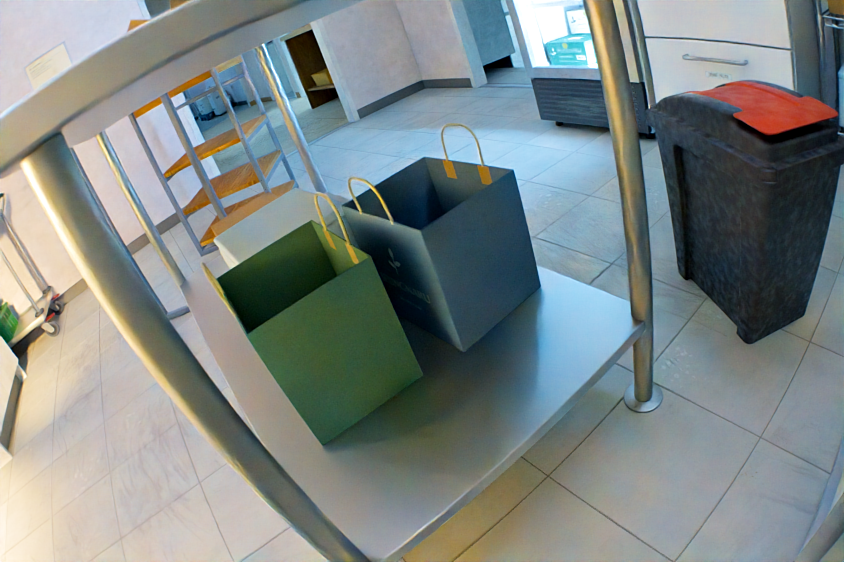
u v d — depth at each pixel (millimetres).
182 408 375
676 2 1322
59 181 260
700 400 867
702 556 626
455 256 790
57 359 2055
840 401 708
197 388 373
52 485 1250
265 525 954
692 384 904
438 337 923
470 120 2721
